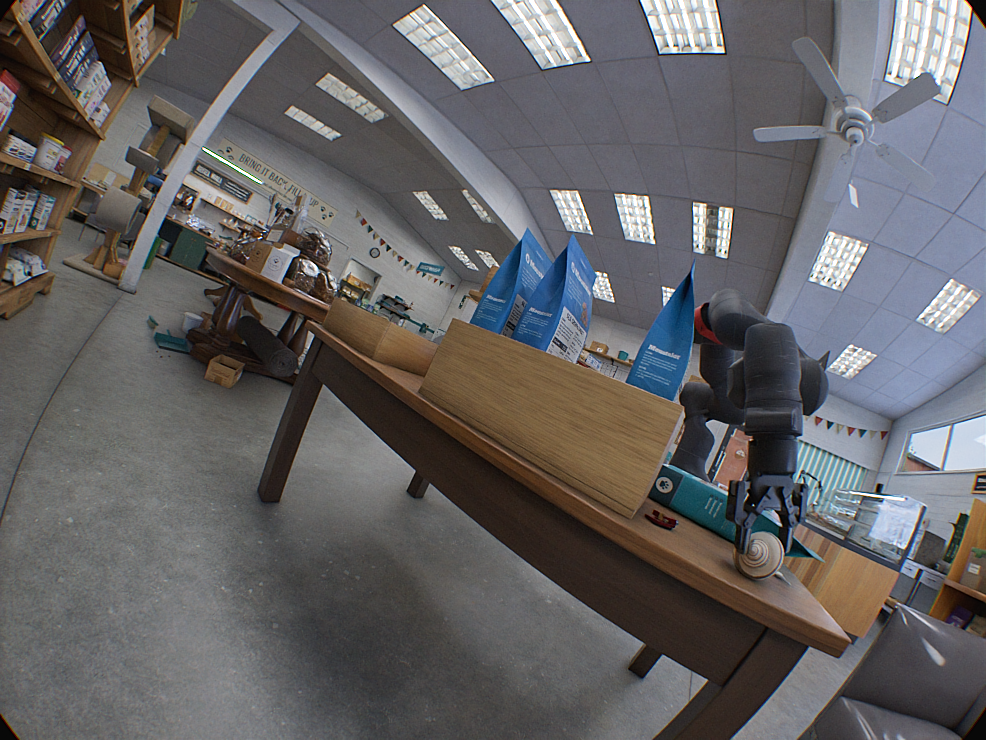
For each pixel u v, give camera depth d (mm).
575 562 469
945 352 2351
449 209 7718
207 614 530
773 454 366
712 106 2228
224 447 1227
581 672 892
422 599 1001
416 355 1036
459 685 699
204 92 4169
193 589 565
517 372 615
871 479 4373
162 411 1148
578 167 4296
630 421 488
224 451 1201
